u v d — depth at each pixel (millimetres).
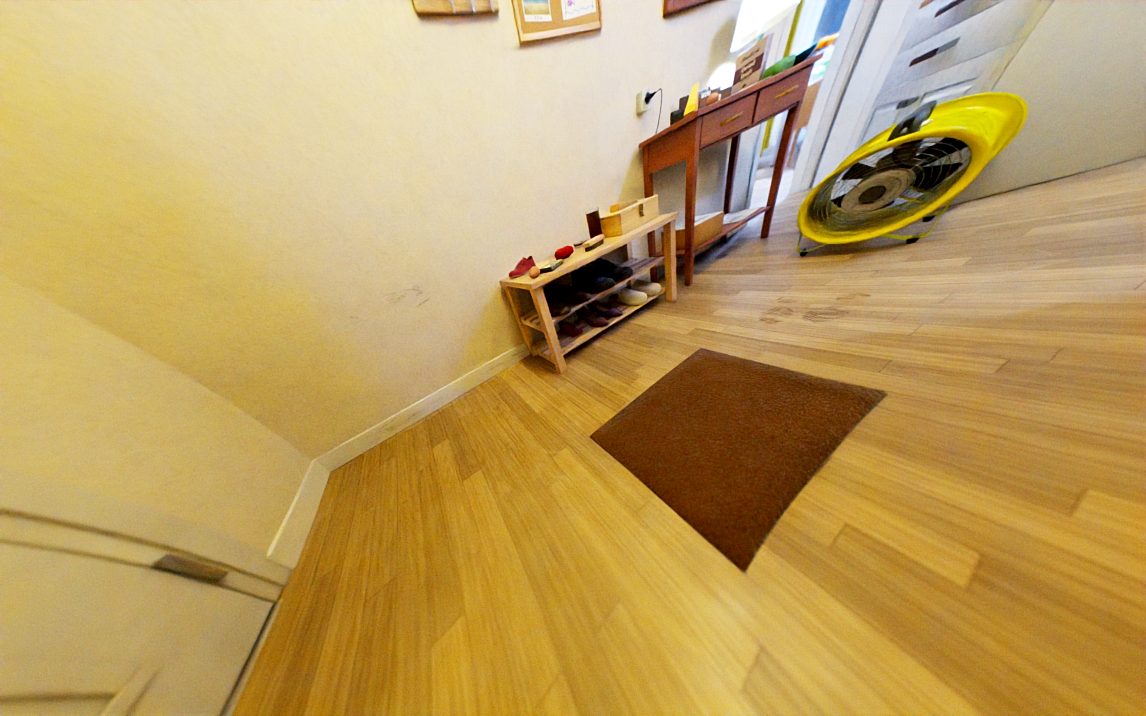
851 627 426
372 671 542
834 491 548
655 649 443
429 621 565
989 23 1278
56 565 524
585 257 1034
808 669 407
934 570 457
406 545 716
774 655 418
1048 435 574
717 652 428
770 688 401
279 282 866
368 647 572
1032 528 483
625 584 509
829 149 2288
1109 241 944
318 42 792
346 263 929
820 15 4495
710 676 415
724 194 1924
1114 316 745
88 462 604
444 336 1177
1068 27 1166
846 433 625
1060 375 656
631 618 474
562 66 1113
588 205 1364
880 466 568
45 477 562
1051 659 403
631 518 594
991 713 381
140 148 719
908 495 527
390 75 867
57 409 620
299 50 781
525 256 1265
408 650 543
